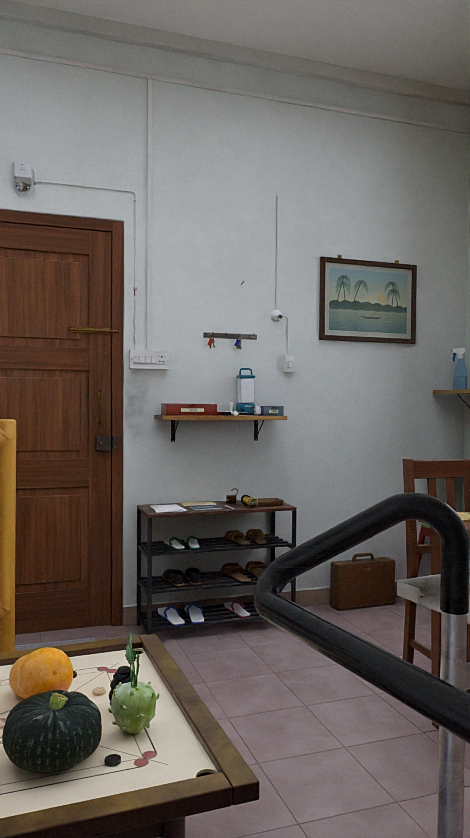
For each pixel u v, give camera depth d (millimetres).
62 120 3100
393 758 2067
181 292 3318
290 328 3521
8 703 1391
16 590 3117
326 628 569
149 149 3228
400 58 3437
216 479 3413
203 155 3331
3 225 3034
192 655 2896
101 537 3231
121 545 3262
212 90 3335
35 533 3130
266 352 3480
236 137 3386
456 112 3820
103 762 1167
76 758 1109
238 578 3209
